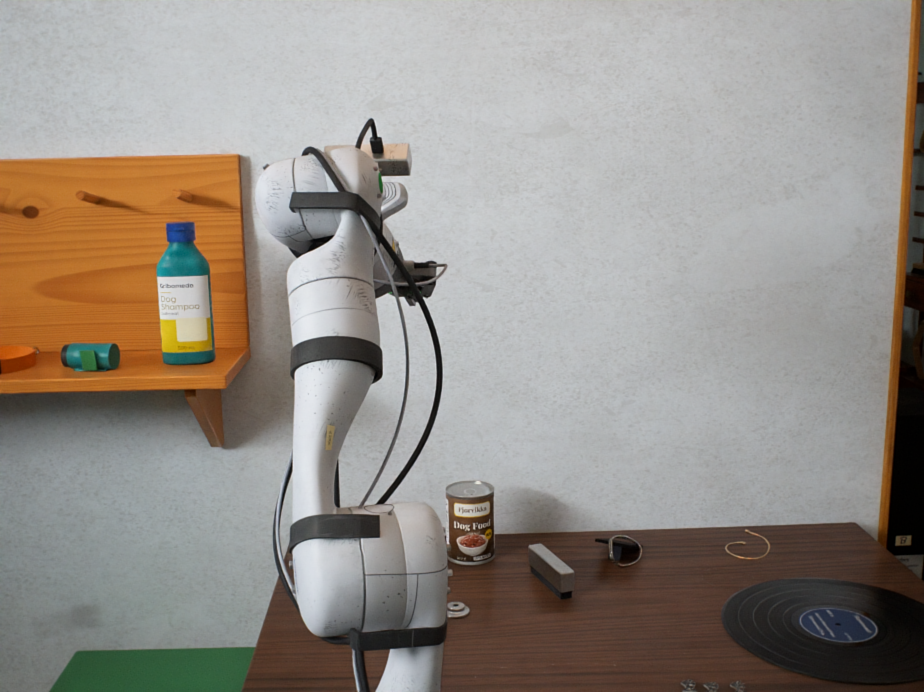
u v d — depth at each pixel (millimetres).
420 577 713
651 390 1638
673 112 1554
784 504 1684
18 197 1524
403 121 1542
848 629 1299
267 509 1653
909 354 4917
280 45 1514
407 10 1511
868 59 1549
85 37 1501
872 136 1572
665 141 1562
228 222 1543
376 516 718
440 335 1608
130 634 1686
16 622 1675
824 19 1536
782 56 1544
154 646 1692
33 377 1396
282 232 837
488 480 1657
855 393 1652
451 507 1528
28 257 1542
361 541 710
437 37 1521
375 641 708
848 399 1653
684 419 1649
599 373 1629
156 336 1573
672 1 1523
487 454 1648
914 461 1855
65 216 1532
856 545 1576
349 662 1246
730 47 1539
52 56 1505
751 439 1660
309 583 703
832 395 1651
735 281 1609
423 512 741
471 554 1528
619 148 1562
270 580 1676
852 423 1661
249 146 1541
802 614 1344
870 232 1601
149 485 1638
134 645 1690
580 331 1615
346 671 1224
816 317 1625
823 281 1614
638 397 1639
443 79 1533
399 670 750
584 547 1592
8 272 1545
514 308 1604
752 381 1641
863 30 1541
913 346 4700
